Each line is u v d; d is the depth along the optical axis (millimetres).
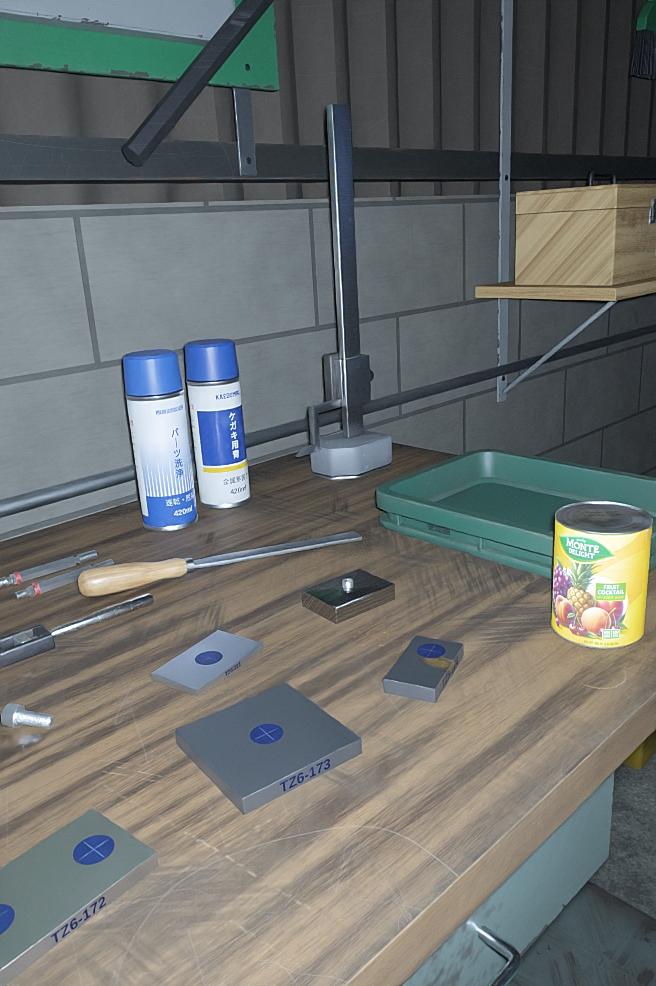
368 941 398
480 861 448
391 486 922
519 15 1767
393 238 1450
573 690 598
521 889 541
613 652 646
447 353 1625
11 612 778
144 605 765
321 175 1322
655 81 2240
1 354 997
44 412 1050
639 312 2182
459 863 443
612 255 1464
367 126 1503
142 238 1101
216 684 633
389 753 539
